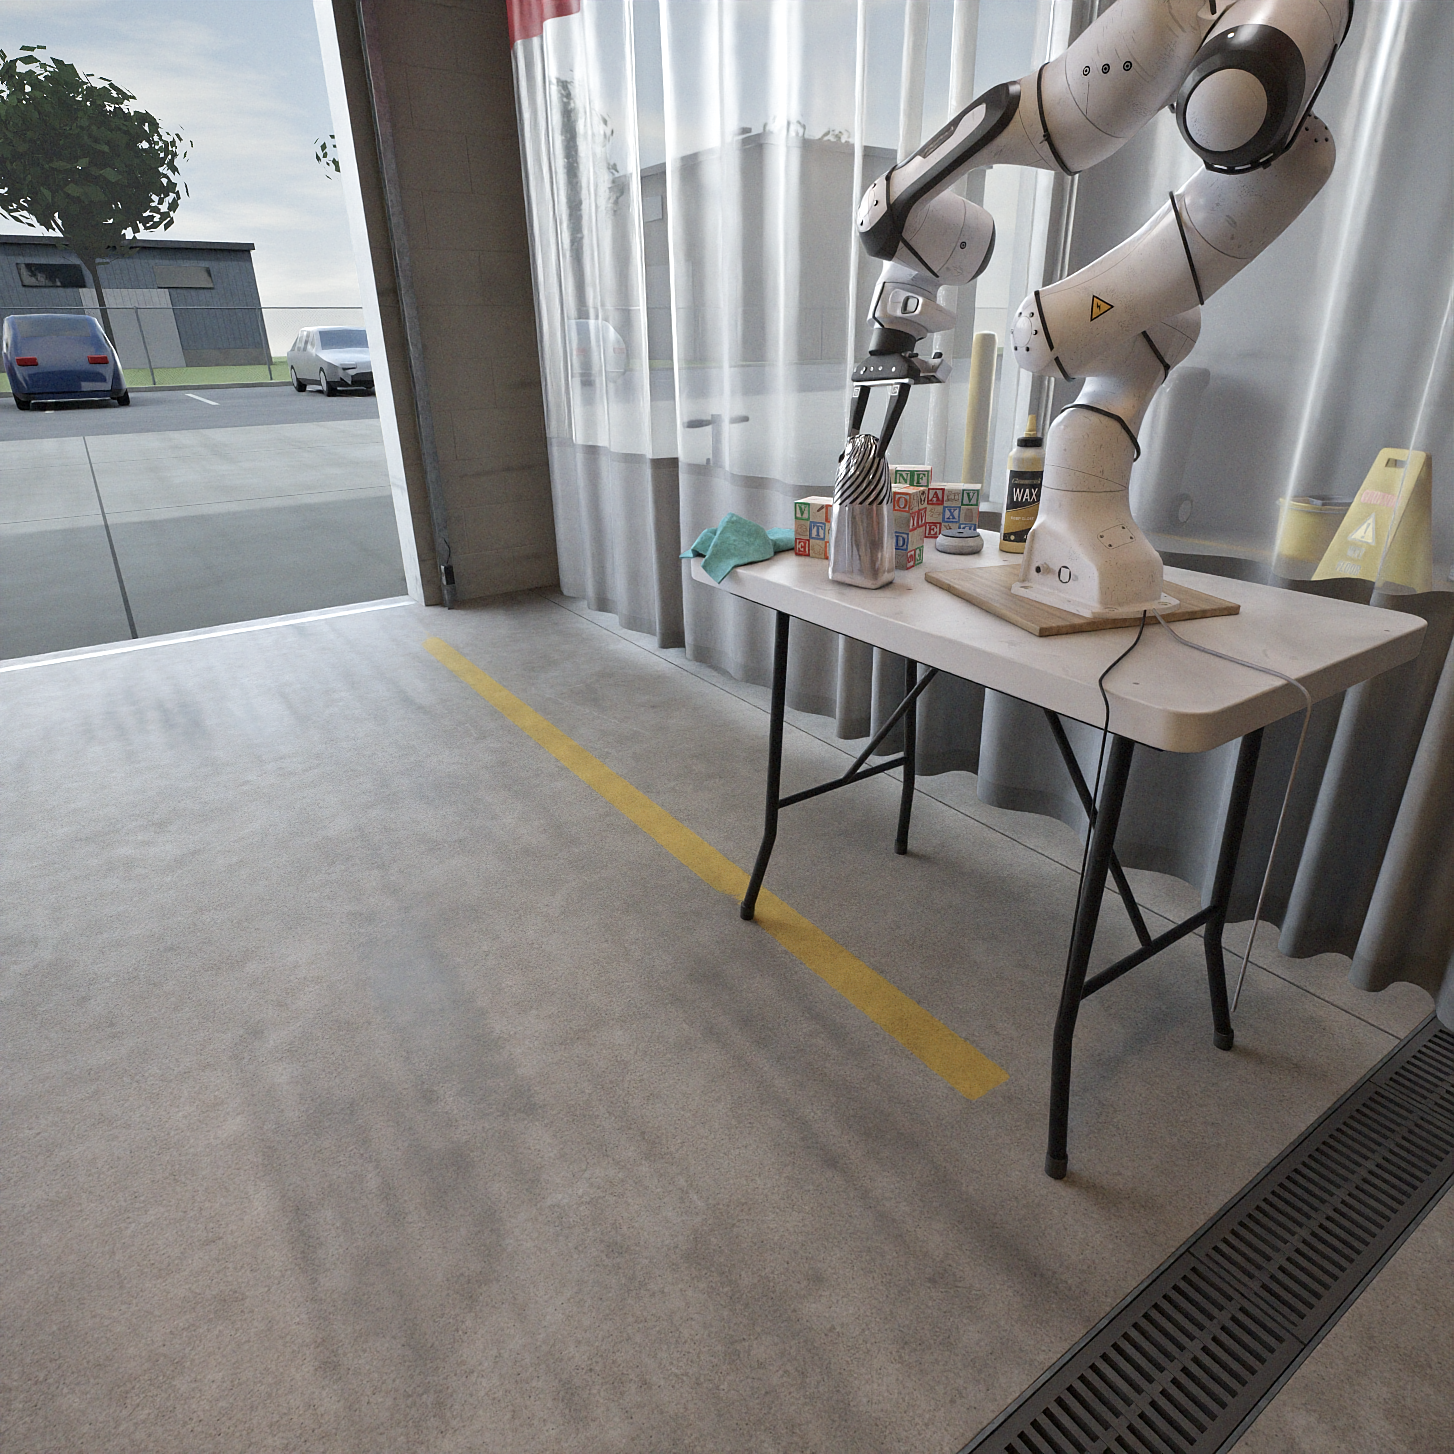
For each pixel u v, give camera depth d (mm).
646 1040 1524
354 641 3586
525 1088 1431
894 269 1232
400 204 3489
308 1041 1536
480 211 3660
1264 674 982
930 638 1145
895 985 1641
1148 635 1113
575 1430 982
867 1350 1053
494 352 3866
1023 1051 1486
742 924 1819
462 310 3741
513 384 3953
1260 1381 1016
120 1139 1352
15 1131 1370
